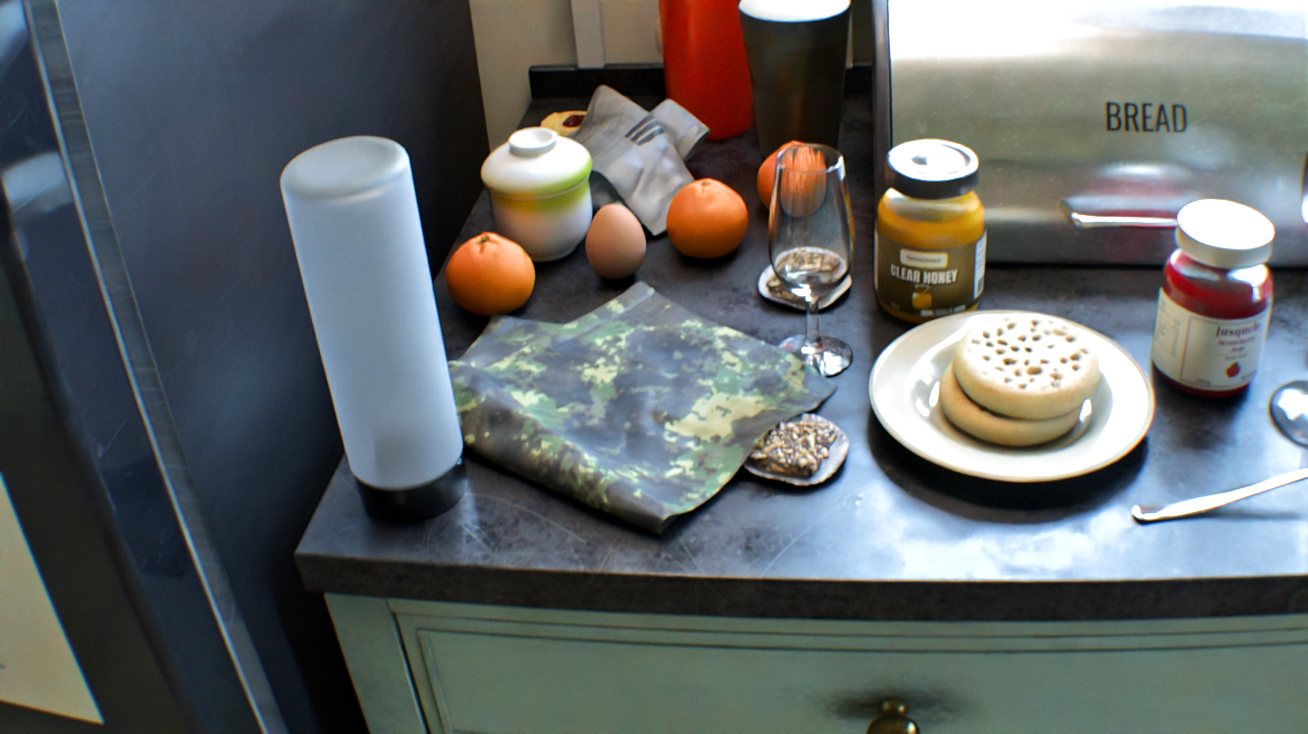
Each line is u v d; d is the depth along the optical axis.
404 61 0.999
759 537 0.691
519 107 1.251
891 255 0.830
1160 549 0.649
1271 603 0.627
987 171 0.876
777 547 0.683
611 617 0.722
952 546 0.670
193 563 0.673
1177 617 0.640
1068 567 0.647
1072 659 0.695
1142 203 0.863
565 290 0.925
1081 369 0.722
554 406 0.793
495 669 0.763
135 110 0.611
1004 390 0.715
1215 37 0.858
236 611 0.718
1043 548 0.661
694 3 1.051
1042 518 0.681
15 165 0.512
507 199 0.925
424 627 0.753
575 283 0.932
